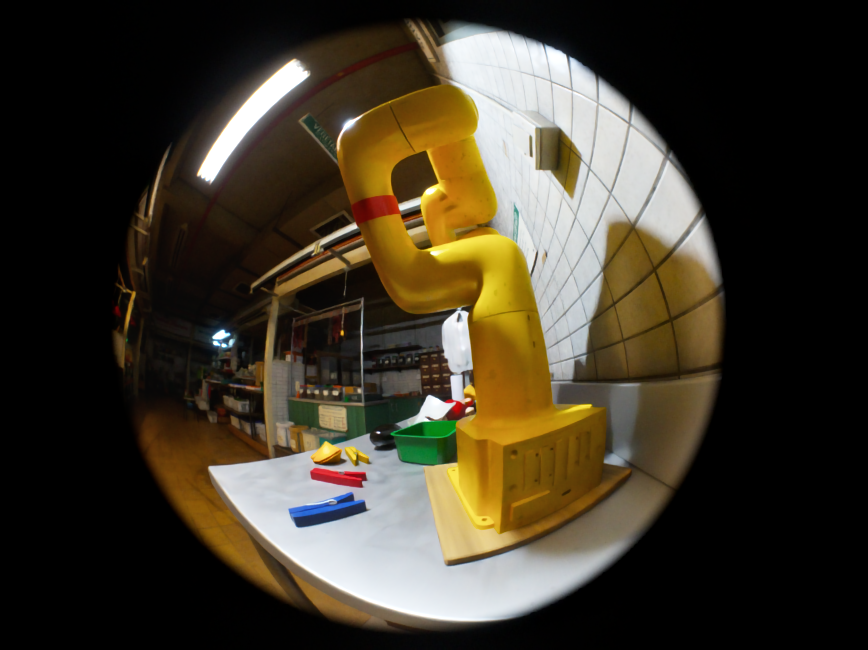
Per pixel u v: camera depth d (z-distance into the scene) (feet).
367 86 2.949
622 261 0.482
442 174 0.797
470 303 0.752
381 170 0.601
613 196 0.393
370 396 6.601
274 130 3.475
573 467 0.313
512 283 0.581
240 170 4.362
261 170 4.895
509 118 0.871
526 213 1.554
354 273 14.053
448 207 0.881
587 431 0.344
